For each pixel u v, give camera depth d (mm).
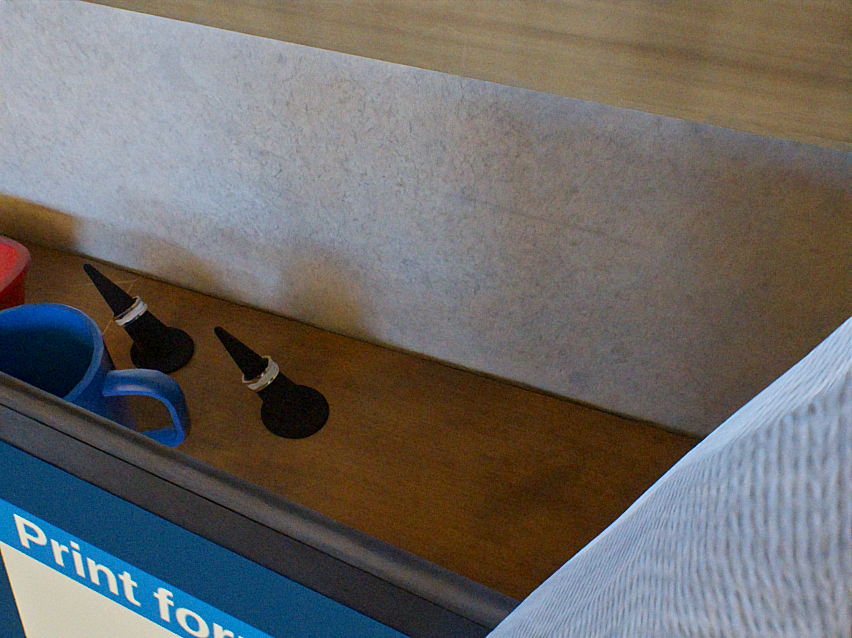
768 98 81
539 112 322
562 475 416
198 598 169
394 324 466
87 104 424
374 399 451
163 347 469
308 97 362
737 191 314
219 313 499
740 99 82
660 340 392
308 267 457
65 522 178
